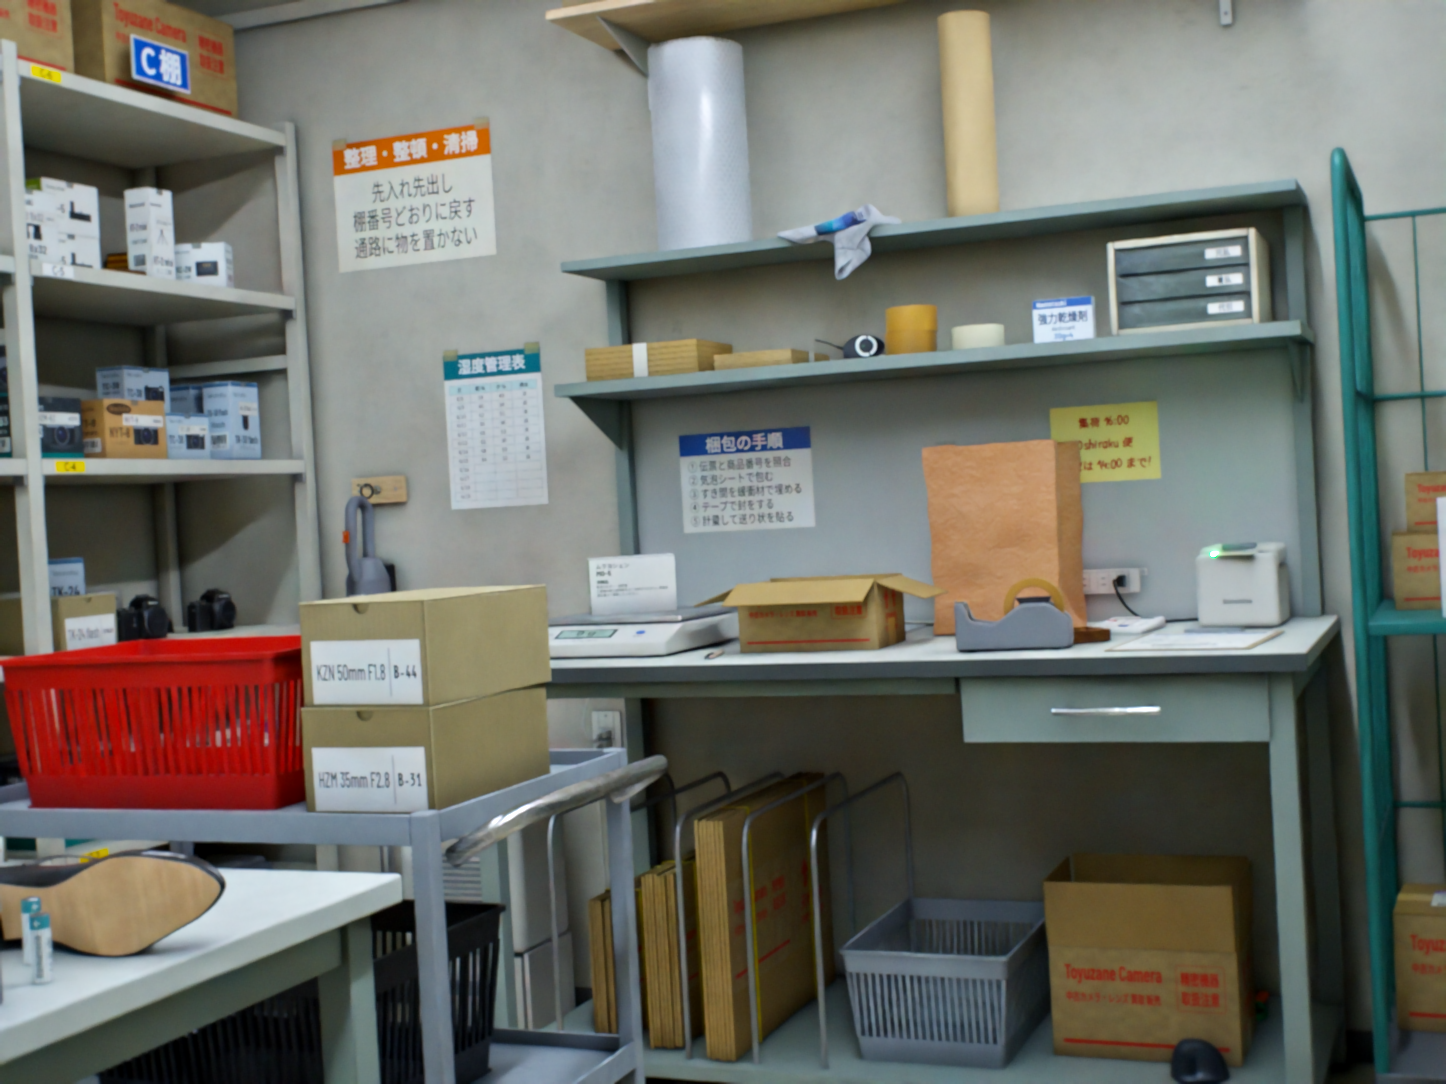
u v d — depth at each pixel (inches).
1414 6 131.58
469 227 161.77
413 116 163.62
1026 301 143.10
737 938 128.88
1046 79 141.88
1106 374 140.07
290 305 165.89
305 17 166.83
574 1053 84.75
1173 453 138.35
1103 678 113.51
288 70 168.52
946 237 140.38
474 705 75.58
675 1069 127.88
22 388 134.78
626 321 155.43
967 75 137.14
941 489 134.50
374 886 63.38
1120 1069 121.56
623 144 155.84
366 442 166.73
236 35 170.58
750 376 139.50
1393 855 131.97
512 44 159.56
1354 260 124.86
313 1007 74.30
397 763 73.22
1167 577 138.85
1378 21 132.54
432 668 73.08
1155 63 138.68
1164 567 138.91
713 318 153.25
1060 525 133.53
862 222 137.64
